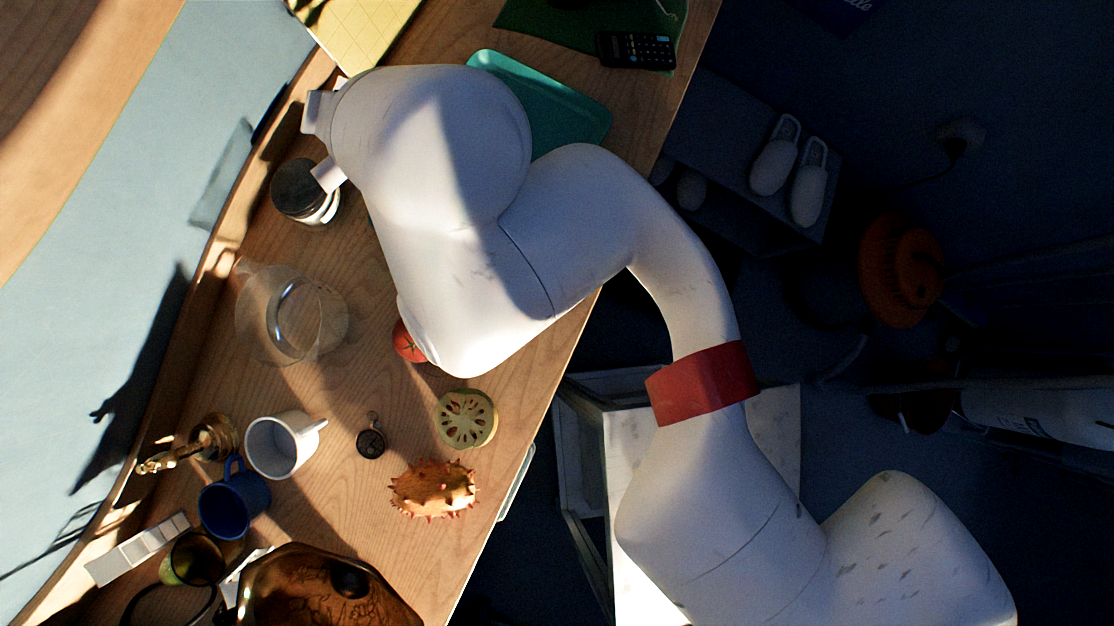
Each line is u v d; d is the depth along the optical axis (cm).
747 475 21.2
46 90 14.1
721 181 124.4
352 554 63.7
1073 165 91.9
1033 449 168.7
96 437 46.0
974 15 72.5
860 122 112.6
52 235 33.3
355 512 64.1
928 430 152.0
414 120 17.8
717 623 20.4
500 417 67.5
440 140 18.6
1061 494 189.7
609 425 79.3
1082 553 189.4
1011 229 116.1
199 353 61.1
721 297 23.4
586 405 91.4
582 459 139.5
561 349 68.9
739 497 20.5
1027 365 182.3
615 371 145.6
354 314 65.2
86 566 48.2
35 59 14.1
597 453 132.8
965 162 102.5
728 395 21.8
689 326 25.4
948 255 145.1
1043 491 188.6
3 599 47.8
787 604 19.2
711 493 20.4
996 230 119.4
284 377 63.4
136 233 40.6
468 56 68.3
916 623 18.1
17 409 37.5
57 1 14.2
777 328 168.5
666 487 21.4
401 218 19.7
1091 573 189.3
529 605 153.5
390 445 65.3
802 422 169.2
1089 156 89.3
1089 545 190.0
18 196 14.4
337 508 63.8
